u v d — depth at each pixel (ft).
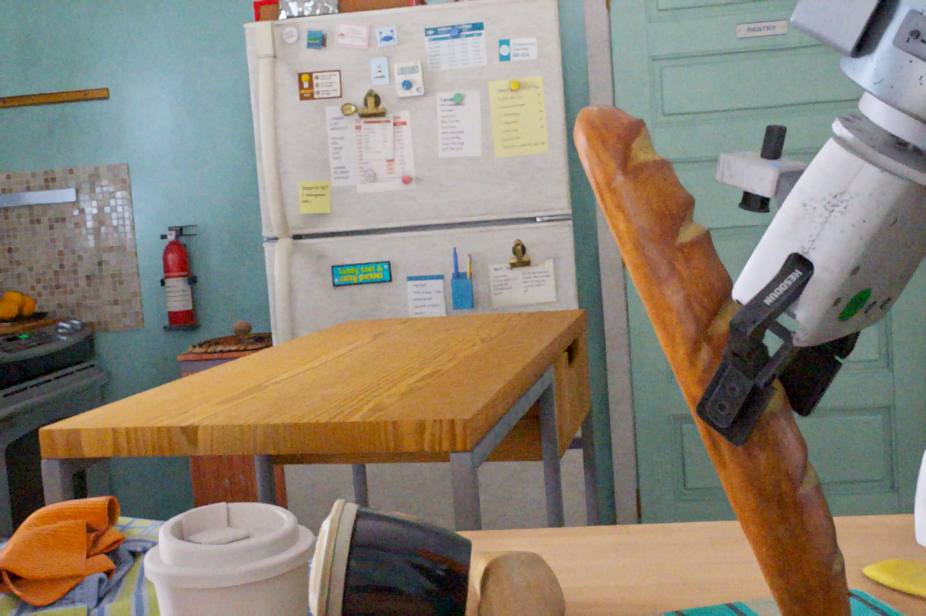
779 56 10.664
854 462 10.903
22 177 11.596
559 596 2.248
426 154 8.302
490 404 3.885
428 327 6.421
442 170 8.299
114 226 11.527
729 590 2.588
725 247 10.839
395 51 8.258
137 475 11.772
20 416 9.453
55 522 3.031
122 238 11.529
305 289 8.508
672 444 11.088
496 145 8.234
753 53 10.690
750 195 1.886
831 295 1.665
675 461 11.143
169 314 11.276
